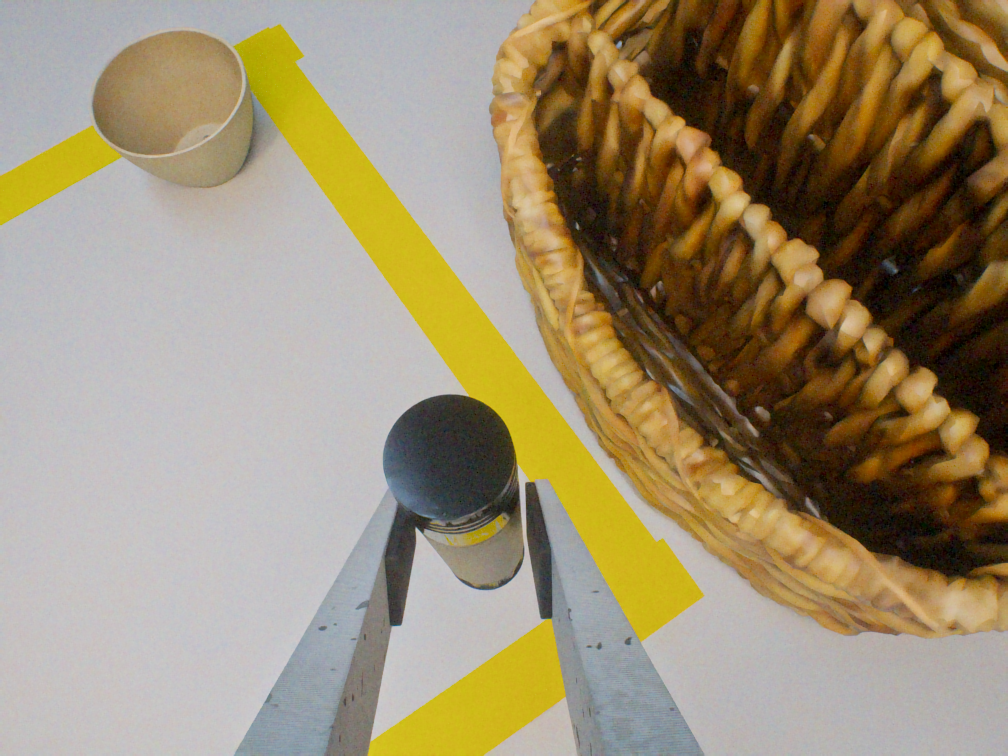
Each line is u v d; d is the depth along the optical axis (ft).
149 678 1.330
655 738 0.226
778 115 1.230
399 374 1.501
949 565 1.082
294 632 1.349
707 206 1.118
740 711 1.285
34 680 1.334
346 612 0.313
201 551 1.400
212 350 1.529
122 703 1.318
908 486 1.042
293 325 1.542
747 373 1.286
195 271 1.589
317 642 0.289
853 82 1.040
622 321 1.435
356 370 1.506
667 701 0.244
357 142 1.680
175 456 1.460
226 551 1.399
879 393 0.969
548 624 1.340
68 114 1.732
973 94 0.899
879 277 1.261
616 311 1.477
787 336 1.103
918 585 0.926
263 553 1.396
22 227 1.638
